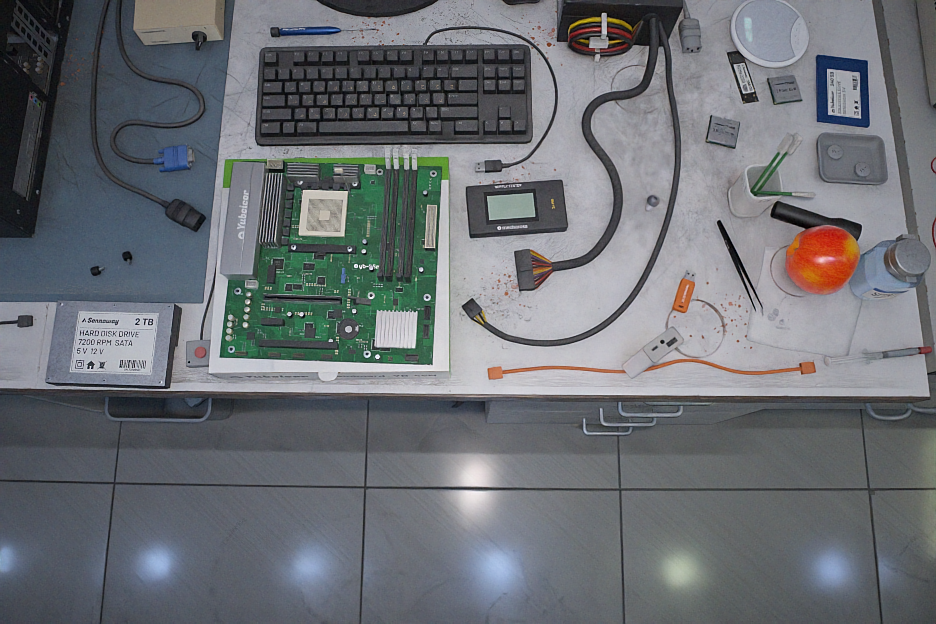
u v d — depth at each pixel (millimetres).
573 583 1661
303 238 861
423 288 847
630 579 1663
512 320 900
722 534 1686
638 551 1677
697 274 914
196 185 939
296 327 836
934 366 994
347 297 832
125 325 871
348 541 1682
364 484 1714
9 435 1737
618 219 919
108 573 1663
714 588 1659
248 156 950
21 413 1749
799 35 981
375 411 1752
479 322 892
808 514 1697
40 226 926
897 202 937
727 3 1006
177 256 916
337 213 863
